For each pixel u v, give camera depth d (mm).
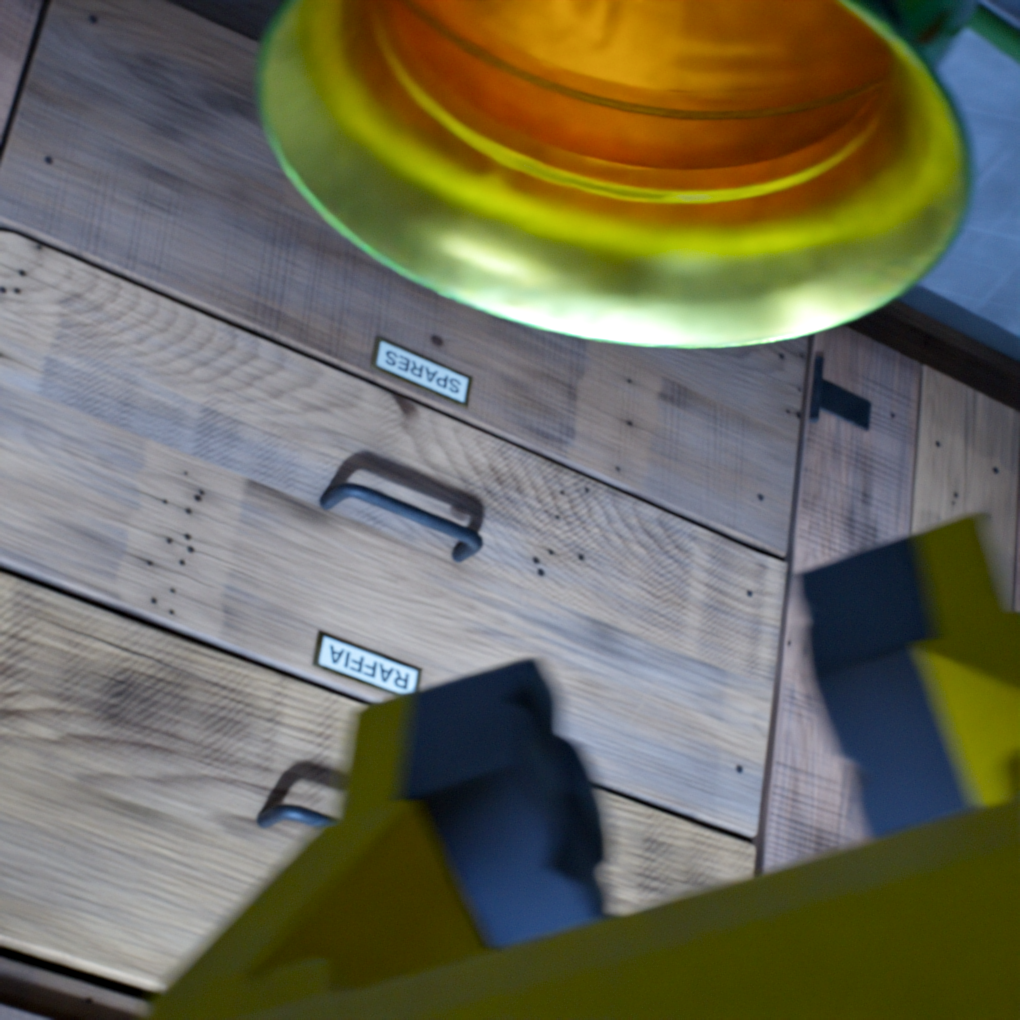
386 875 166
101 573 1606
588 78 421
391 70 377
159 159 1737
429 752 173
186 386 1688
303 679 1675
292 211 1786
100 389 1650
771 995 122
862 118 373
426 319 1822
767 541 1935
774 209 386
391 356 1790
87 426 1636
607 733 1790
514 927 174
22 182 1669
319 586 1695
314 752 1651
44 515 1596
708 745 1837
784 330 387
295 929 158
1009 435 2133
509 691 176
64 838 1531
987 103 495
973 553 168
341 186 378
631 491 1879
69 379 1639
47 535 1593
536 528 1814
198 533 1656
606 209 396
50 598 1581
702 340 394
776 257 385
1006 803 129
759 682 1884
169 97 1759
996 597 162
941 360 2203
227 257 1742
